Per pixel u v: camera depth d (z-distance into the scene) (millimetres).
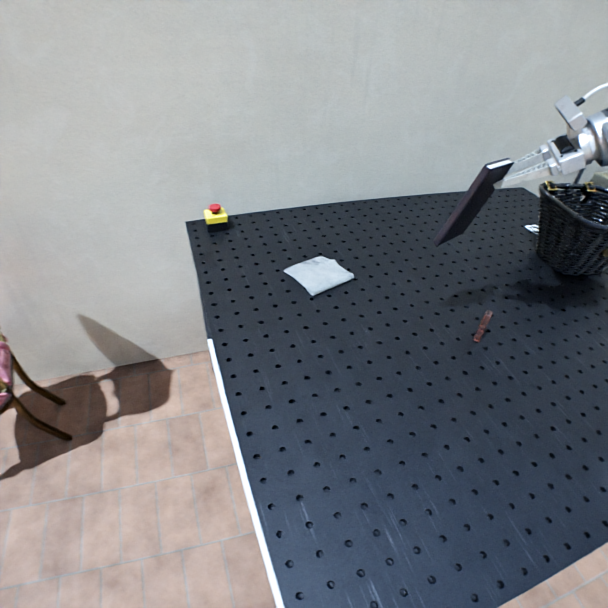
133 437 1552
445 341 950
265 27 1089
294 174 1454
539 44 1348
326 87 1266
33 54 953
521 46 1336
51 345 1629
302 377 852
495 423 773
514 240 1352
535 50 1361
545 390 840
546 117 1587
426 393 829
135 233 1418
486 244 1316
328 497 654
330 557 578
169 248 1505
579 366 899
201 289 1064
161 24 1005
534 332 987
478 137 1566
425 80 1338
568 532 602
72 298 1512
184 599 1124
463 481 678
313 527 614
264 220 1362
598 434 752
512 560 571
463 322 1011
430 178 1642
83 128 1124
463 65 1334
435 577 555
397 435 750
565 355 926
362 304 1043
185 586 1153
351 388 834
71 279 1455
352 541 598
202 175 1352
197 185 1371
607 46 1426
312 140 1383
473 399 819
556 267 1200
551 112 1576
